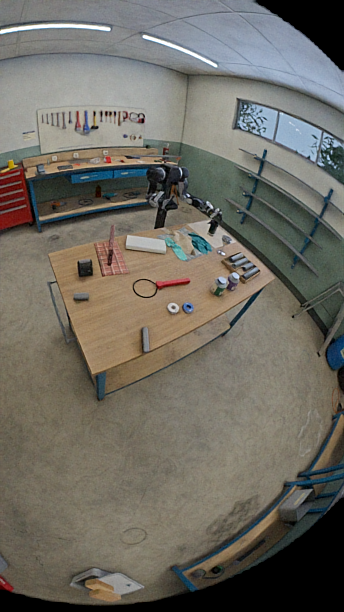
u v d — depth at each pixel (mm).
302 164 1259
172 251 1219
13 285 2116
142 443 1098
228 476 790
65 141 2514
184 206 3553
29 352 1591
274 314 1807
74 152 2634
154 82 2082
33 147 2412
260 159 1763
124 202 3089
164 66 1814
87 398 1346
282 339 1571
